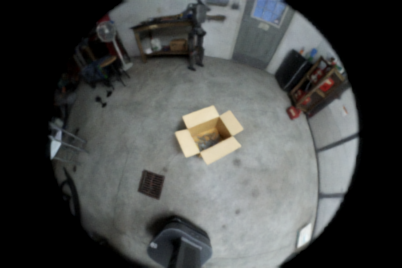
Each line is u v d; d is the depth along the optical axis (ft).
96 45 3.463
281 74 5.166
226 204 2.580
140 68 5.368
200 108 4.016
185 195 2.643
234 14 3.166
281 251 1.517
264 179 2.945
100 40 3.138
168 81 4.696
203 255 1.269
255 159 3.250
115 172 2.656
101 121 3.463
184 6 2.988
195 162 3.105
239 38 4.591
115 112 3.719
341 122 2.001
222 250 1.824
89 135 3.090
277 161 3.244
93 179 2.346
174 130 3.527
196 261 0.900
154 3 2.559
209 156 2.389
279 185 2.838
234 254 1.723
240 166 3.125
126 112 3.745
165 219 2.241
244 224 2.266
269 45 4.329
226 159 3.206
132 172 2.758
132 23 3.602
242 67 5.956
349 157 1.402
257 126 3.849
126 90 4.367
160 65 5.478
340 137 2.028
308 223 1.879
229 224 2.280
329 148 2.603
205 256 1.255
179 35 4.969
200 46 4.304
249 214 2.420
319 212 1.922
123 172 2.708
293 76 4.084
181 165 3.032
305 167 3.139
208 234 2.112
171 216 2.309
